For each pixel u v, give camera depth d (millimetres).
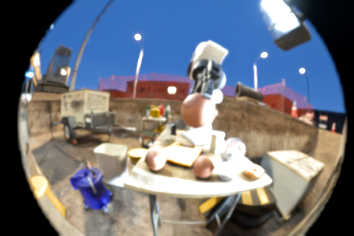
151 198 327
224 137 1500
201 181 266
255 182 235
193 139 665
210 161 273
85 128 1596
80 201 423
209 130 728
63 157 848
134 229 438
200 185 248
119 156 863
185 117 181
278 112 1518
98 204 462
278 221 316
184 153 422
